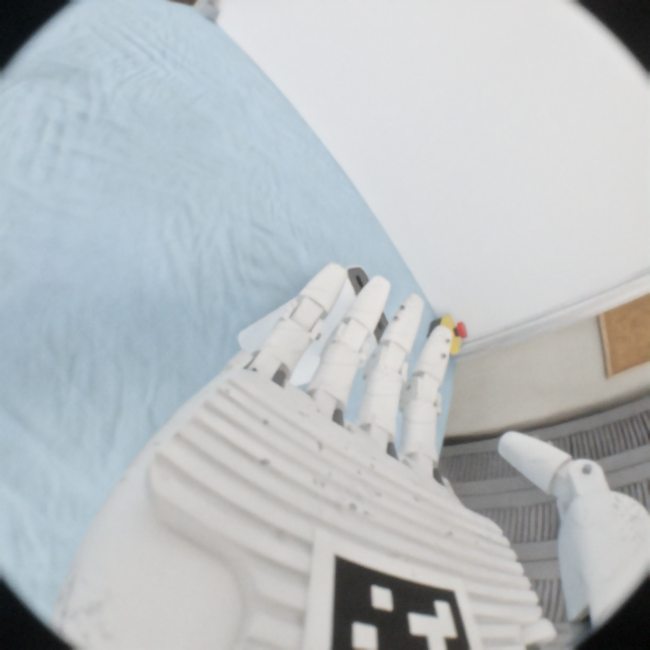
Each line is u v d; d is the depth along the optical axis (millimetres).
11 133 140
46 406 143
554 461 66
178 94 328
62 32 174
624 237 396
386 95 494
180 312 251
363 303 119
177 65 344
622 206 369
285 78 550
